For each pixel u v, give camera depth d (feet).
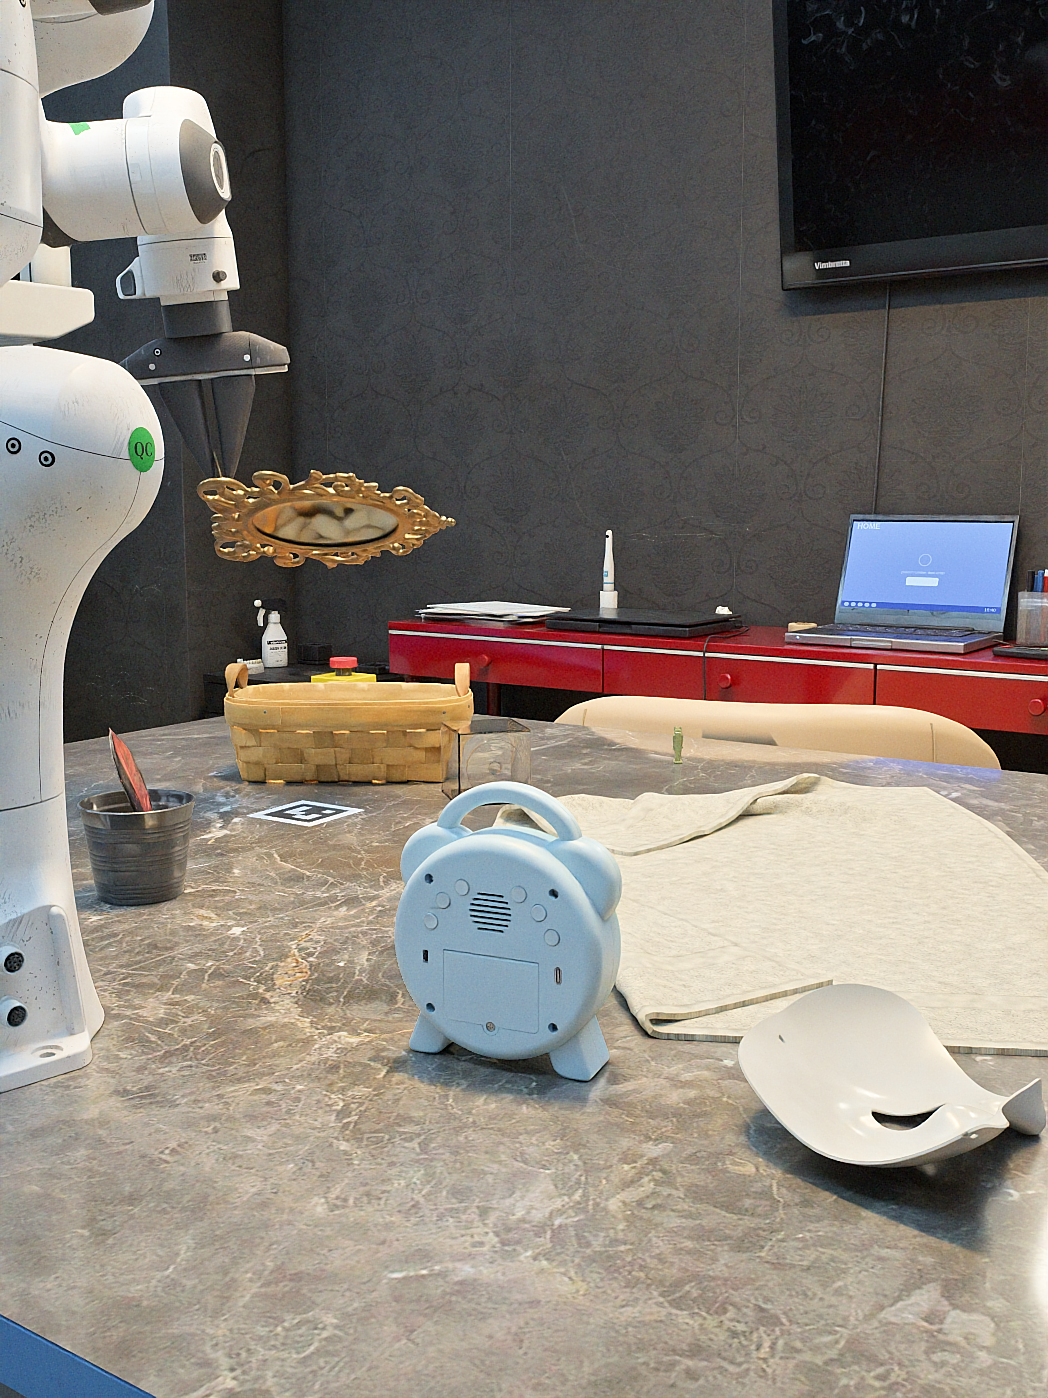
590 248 10.849
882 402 9.595
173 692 12.293
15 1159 2.112
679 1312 1.713
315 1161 2.105
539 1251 1.853
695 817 4.217
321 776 4.911
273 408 12.733
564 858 2.372
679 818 4.187
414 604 12.298
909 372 9.485
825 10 9.081
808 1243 1.872
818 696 8.630
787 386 10.015
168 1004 2.761
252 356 4.282
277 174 12.550
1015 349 9.060
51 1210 1.960
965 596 9.146
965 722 8.107
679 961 2.932
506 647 10.007
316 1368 1.603
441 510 12.004
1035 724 7.873
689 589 10.665
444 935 2.438
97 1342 1.653
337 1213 1.952
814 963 2.963
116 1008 2.740
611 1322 1.692
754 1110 2.280
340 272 12.381
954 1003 2.727
